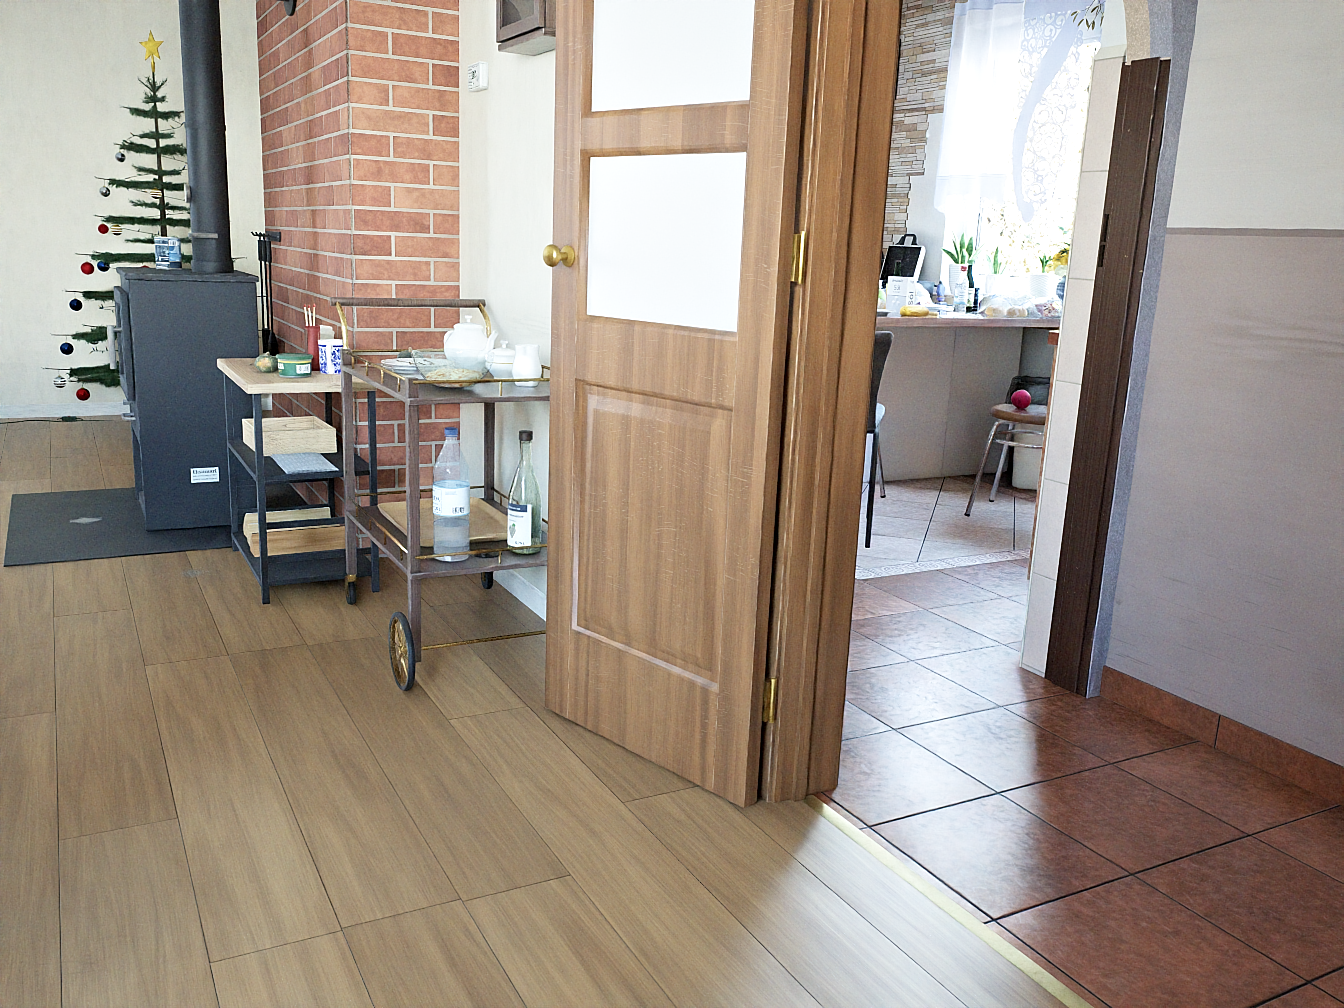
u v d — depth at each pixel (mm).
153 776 2215
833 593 2167
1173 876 2015
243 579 3463
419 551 2621
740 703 2142
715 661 2192
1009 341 5520
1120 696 2782
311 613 3186
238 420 3969
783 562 2102
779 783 2209
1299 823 2228
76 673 2697
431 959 1696
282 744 2375
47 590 3283
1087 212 2708
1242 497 2460
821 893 1914
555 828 2087
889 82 1967
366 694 2649
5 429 5692
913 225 6562
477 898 1856
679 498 2192
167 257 4084
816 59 1898
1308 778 2367
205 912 1786
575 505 2427
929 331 5263
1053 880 1985
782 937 1787
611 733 2437
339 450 3583
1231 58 2407
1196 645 2589
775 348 1974
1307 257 2293
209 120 3880
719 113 1984
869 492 4170
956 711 2701
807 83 1925
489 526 3057
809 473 2074
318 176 3822
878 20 1928
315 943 1721
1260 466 2418
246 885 1864
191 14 3790
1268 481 2404
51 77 5769
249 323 3914
